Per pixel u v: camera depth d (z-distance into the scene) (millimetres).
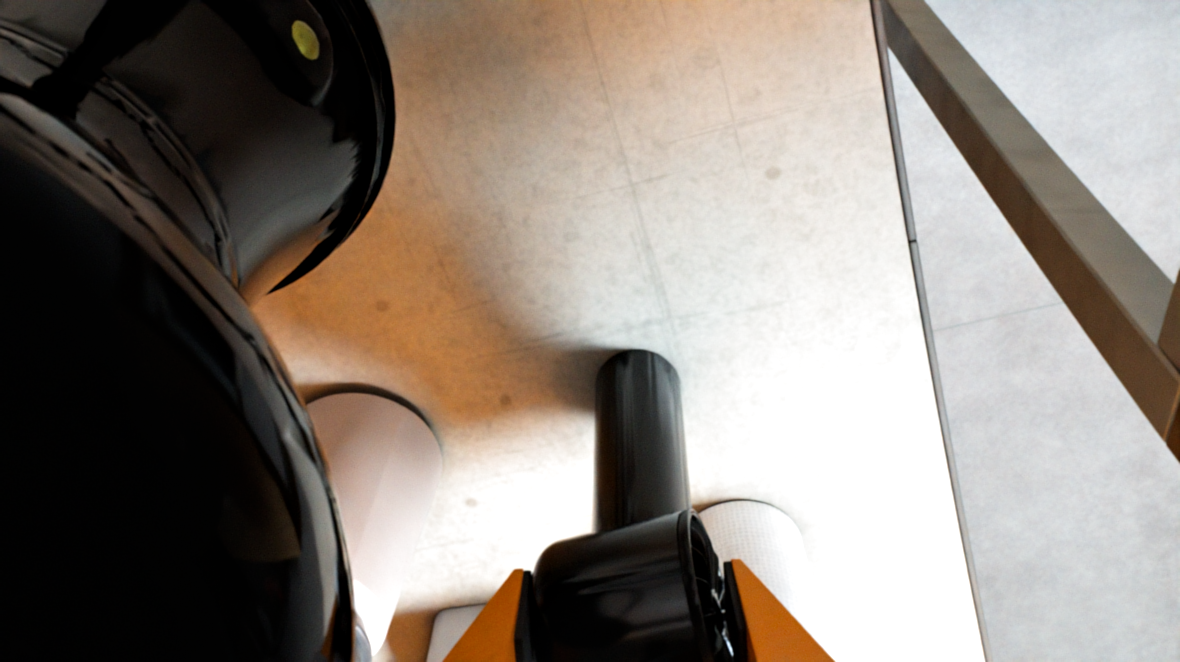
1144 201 1317
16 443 71
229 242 168
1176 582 1620
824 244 351
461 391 385
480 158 339
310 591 94
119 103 154
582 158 338
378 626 327
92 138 96
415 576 431
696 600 260
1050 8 1204
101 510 75
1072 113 1263
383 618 327
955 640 440
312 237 217
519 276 360
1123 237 554
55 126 89
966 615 433
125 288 82
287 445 95
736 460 397
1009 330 1412
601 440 340
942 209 1327
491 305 366
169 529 79
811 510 408
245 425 89
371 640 328
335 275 362
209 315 91
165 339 84
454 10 316
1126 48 1225
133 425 78
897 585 426
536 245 354
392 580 335
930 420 386
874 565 421
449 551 424
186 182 158
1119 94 1251
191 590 80
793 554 388
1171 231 1336
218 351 89
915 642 441
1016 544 1595
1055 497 1549
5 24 152
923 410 384
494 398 386
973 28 1216
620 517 303
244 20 190
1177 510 1553
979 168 685
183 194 156
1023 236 612
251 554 86
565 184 343
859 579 425
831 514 409
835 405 383
